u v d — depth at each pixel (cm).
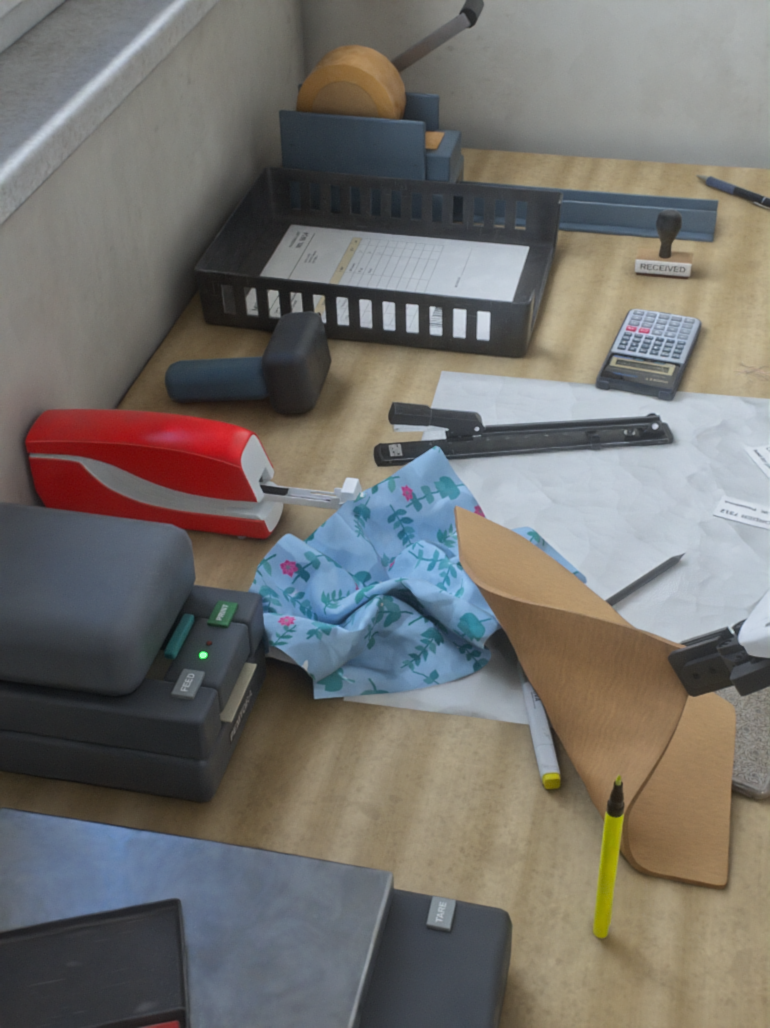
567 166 172.8
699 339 139.6
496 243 155.9
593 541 114.1
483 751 96.0
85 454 112.3
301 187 158.3
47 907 78.0
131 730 88.4
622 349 136.0
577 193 160.5
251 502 111.8
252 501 111.7
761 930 84.7
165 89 134.7
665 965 82.8
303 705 99.6
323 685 99.6
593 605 100.4
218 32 147.4
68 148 108.8
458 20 155.4
